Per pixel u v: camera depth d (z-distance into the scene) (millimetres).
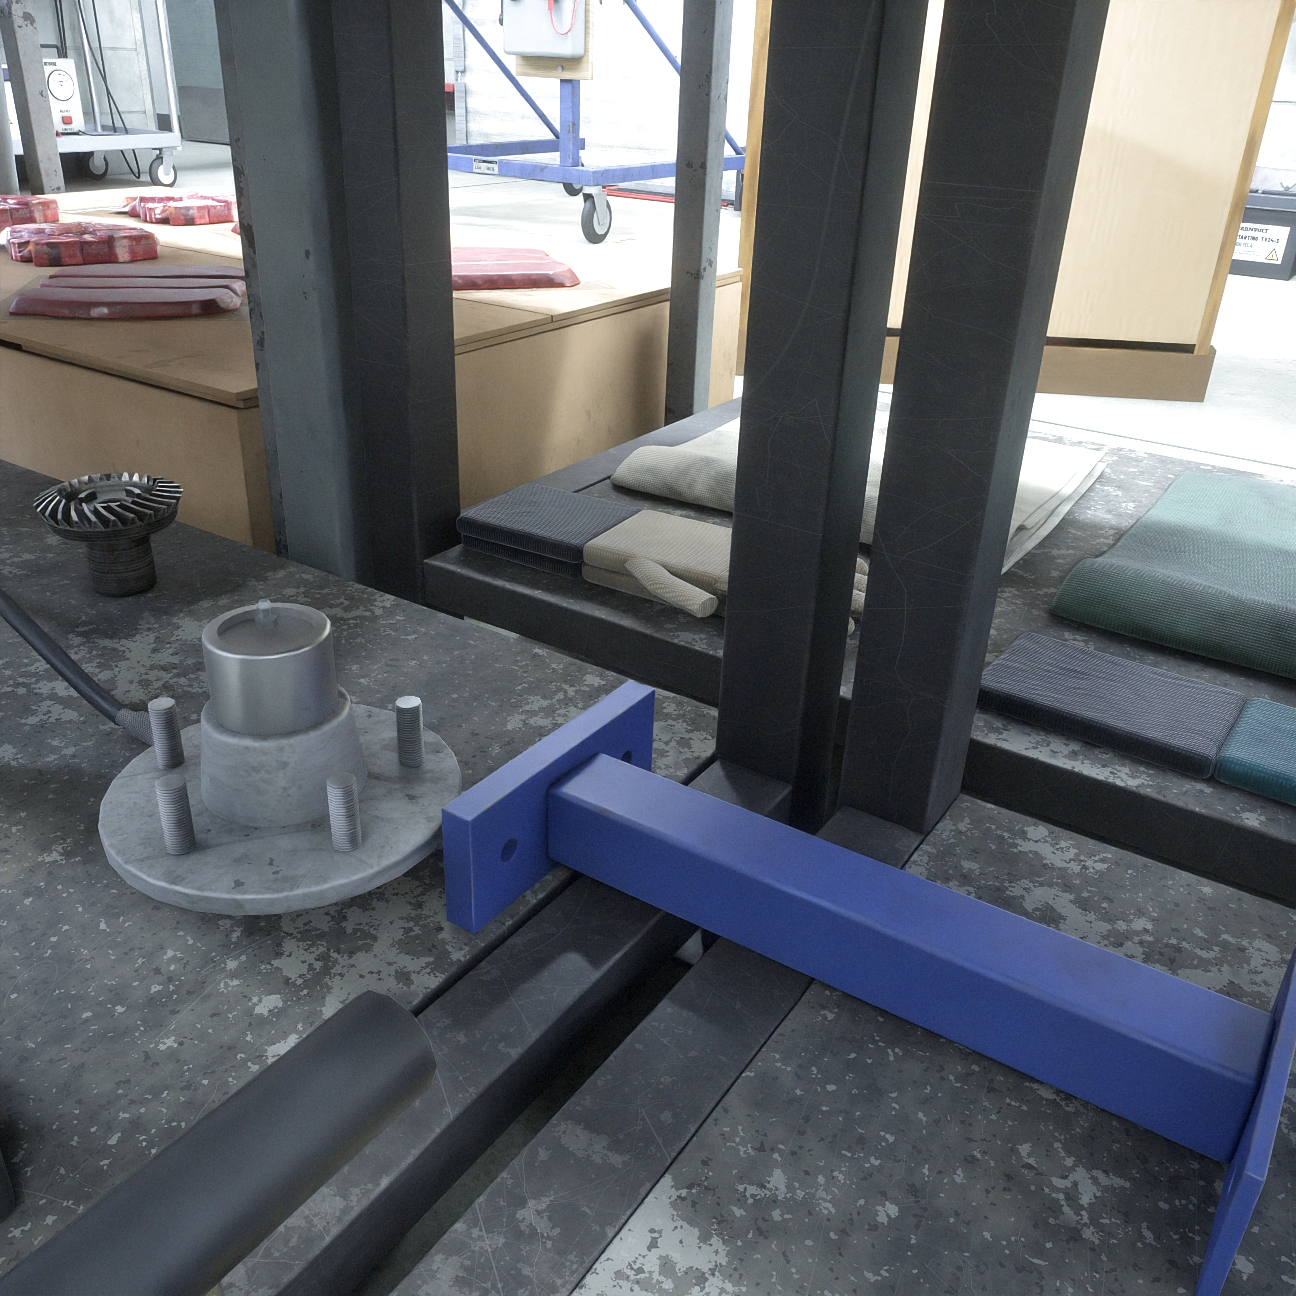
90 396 1034
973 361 492
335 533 891
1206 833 620
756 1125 427
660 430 1196
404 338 800
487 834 498
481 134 4744
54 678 698
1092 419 1816
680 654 773
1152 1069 407
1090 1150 422
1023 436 533
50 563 846
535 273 1359
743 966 501
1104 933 528
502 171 3271
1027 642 755
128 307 1139
